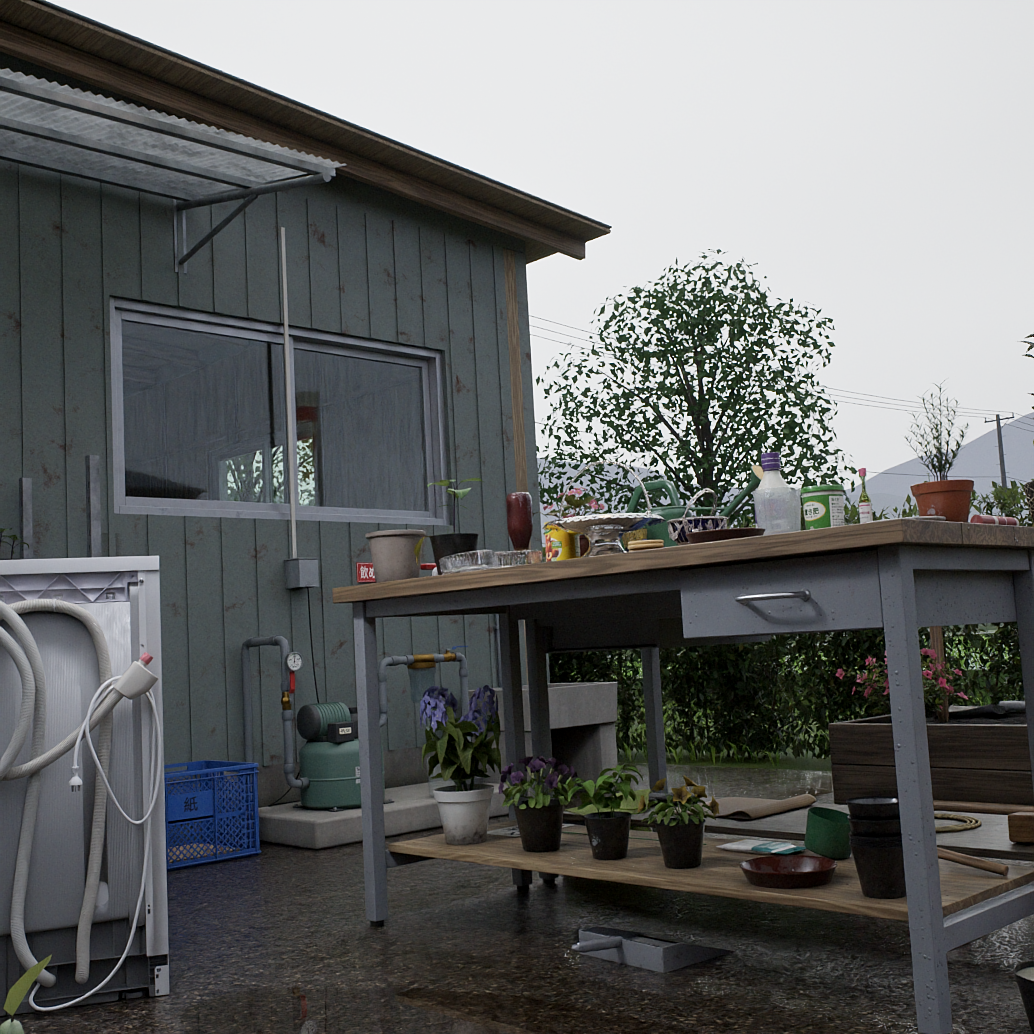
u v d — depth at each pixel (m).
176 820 3.927
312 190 5.140
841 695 5.770
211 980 2.536
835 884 2.241
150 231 4.598
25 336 4.216
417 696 5.219
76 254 4.385
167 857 3.887
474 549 2.935
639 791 3.526
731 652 6.416
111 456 4.385
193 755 4.476
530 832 2.762
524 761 2.839
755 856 2.565
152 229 4.605
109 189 4.502
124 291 4.498
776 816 3.103
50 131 3.823
